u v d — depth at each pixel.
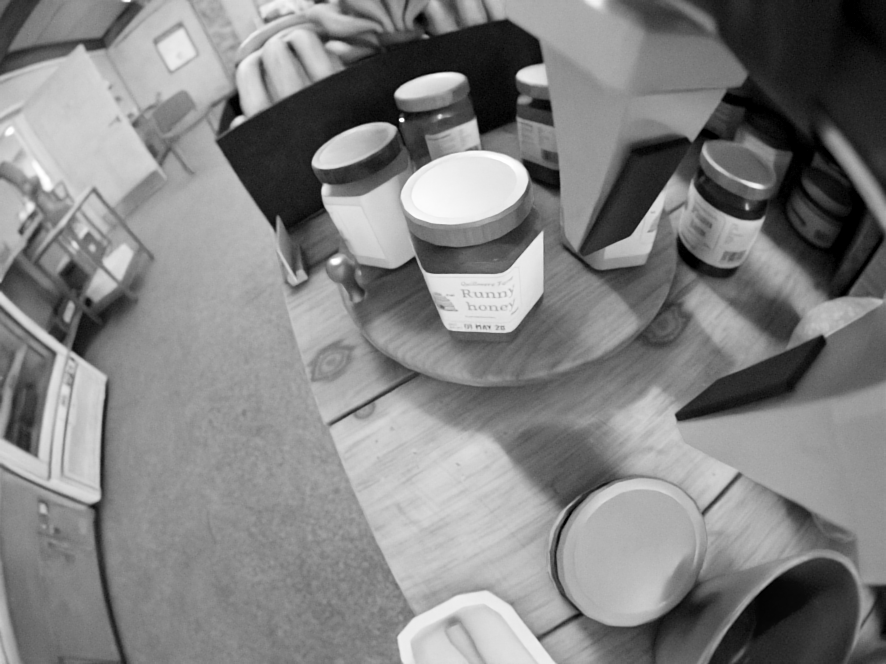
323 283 0.358
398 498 0.221
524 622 0.157
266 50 0.310
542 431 0.225
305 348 0.314
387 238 0.252
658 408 0.211
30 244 1.396
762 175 0.172
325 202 0.237
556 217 0.275
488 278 0.169
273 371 1.117
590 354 0.204
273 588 0.703
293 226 0.427
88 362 1.533
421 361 0.229
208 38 4.326
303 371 1.088
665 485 0.130
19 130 1.448
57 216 1.182
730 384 0.052
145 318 1.555
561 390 0.238
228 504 0.869
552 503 0.197
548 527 0.189
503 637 0.152
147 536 0.830
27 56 1.115
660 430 0.203
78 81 1.659
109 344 1.548
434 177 0.174
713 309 0.238
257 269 1.473
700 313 0.240
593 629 0.143
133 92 4.146
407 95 0.263
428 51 0.344
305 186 0.398
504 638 0.152
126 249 1.735
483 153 0.177
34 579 0.373
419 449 0.238
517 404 0.241
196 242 1.842
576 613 0.154
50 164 1.965
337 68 0.365
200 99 5.105
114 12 2.543
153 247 2.068
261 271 1.455
